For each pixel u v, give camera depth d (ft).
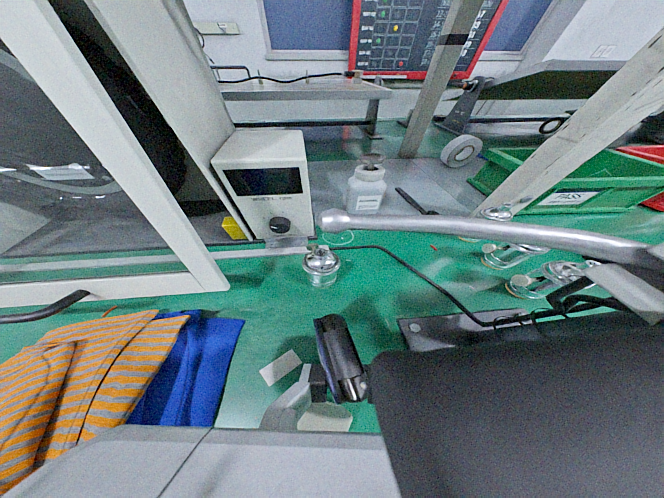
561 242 0.188
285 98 1.525
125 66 0.634
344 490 0.165
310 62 5.536
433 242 0.958
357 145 2.028
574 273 0.568
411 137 1.603
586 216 1.120
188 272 0.562
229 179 0.601
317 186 1.381
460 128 2.299
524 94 2.397
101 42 0.583
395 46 5.223
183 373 0.508
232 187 0.629
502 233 0.194
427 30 5.009
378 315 0.685
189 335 0.563
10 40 0.243
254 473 0.179
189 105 0.517
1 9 0.227
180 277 0.561
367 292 0.752
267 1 4.648
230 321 0.657
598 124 0.582
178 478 0.178
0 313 0.686
